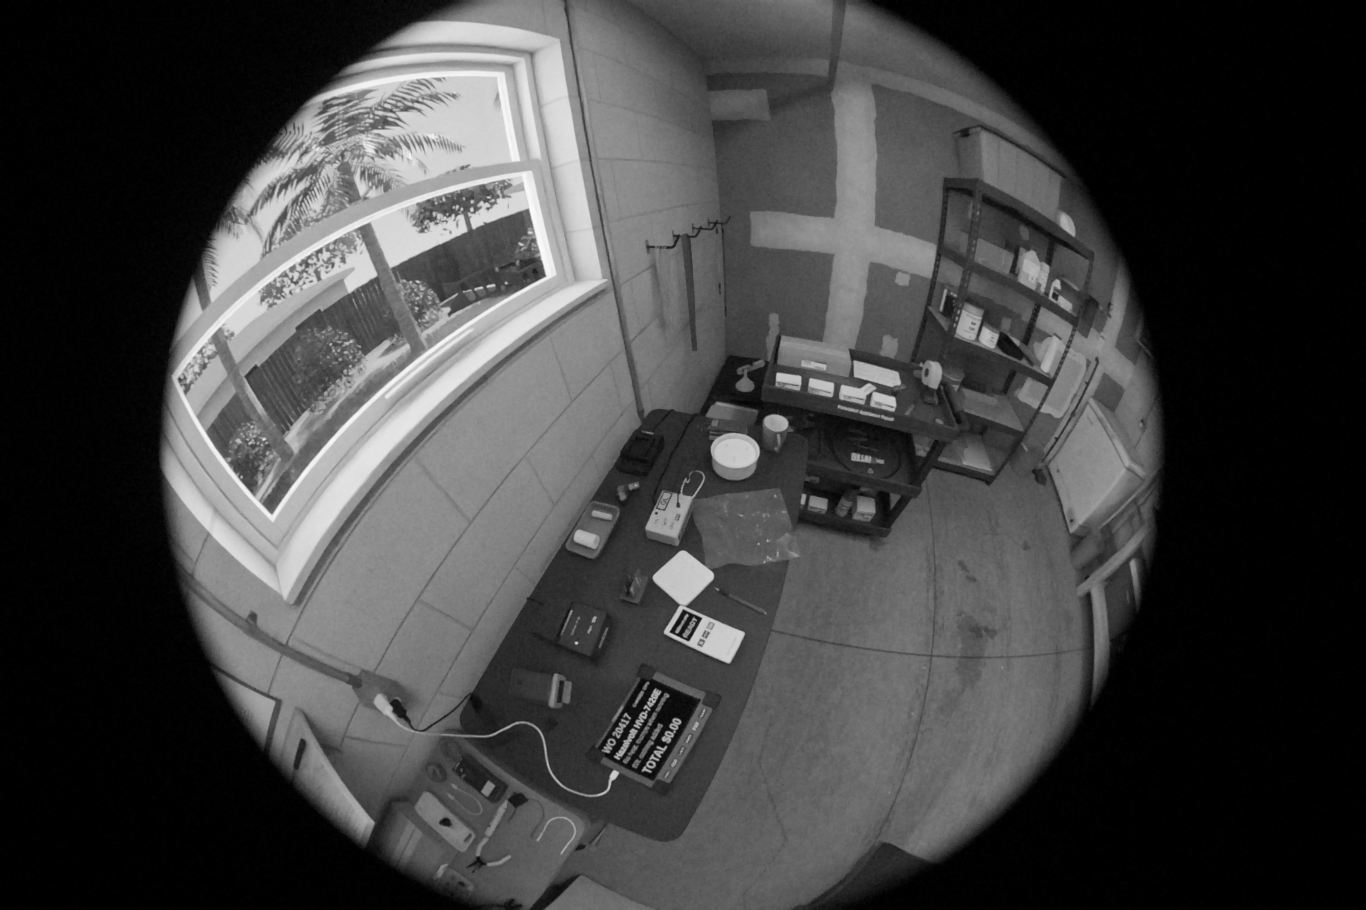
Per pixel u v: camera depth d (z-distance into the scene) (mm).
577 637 607
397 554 418
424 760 385
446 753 403
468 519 574
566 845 270
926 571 1252
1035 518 1194
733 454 931
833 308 1737
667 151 877
